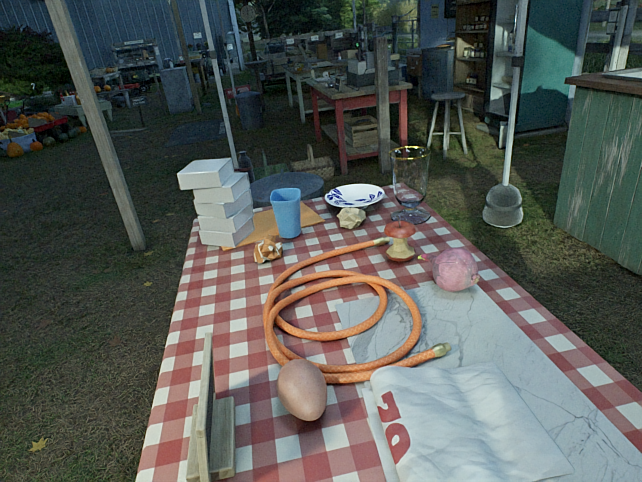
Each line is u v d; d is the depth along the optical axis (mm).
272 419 499
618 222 2127
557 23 3999
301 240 911
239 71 16512
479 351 557
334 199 1057
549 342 559
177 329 677
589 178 2263
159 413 526
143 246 3006
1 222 3897
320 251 857
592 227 2305
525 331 583
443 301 662
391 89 3697
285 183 2042
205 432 383
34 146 6687
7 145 6443
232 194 854
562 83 4276
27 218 3908
